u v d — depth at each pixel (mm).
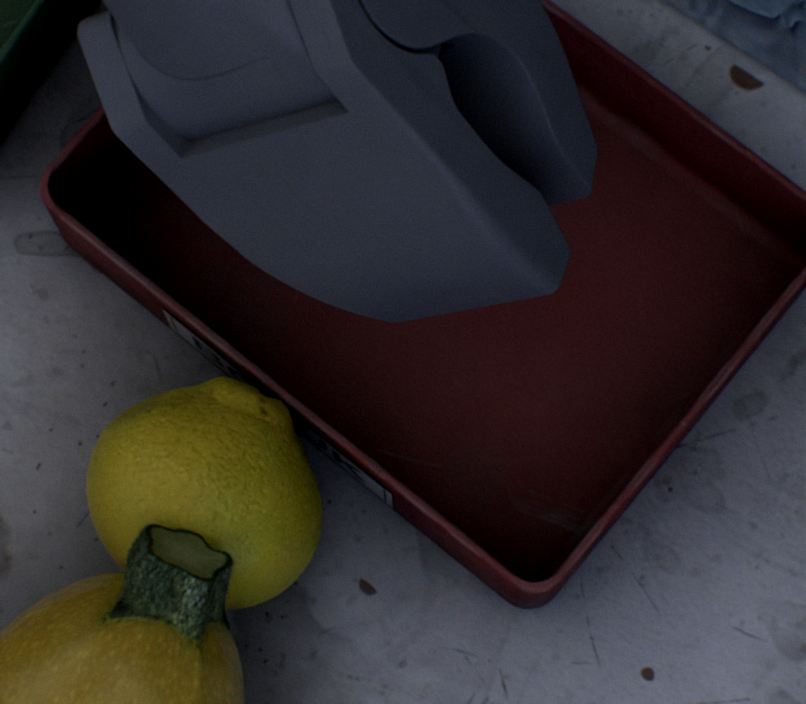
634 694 637
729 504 651
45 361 666
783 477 653
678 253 668
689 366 659
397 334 663
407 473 652
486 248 529
